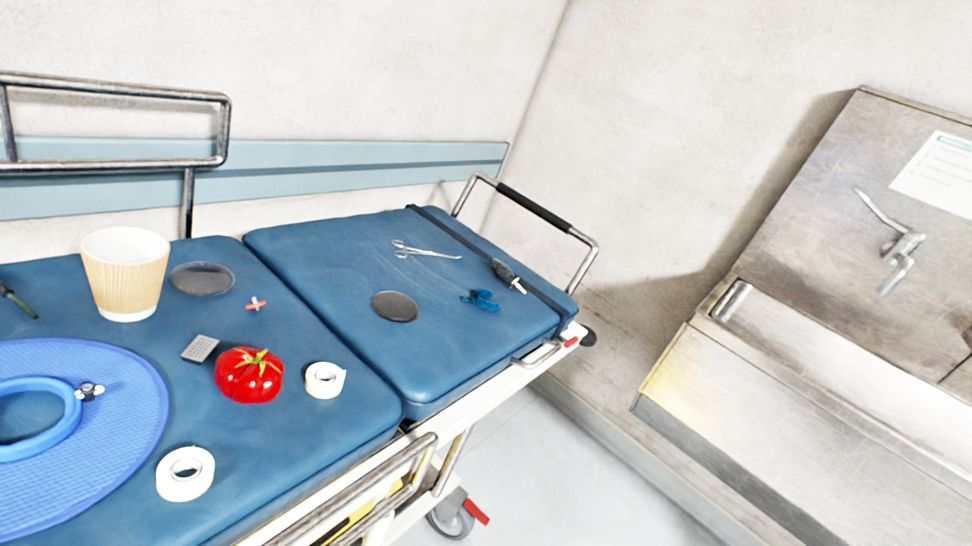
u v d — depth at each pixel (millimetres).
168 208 1032
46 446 513
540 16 1637
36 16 724
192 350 680
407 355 847
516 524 1538
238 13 925
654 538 1674
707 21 1465
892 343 1297
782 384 1059
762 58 1402
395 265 1089
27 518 458
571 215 1876
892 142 1214
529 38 1659
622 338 1854
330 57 1126
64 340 632
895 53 1235
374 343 846
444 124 1572
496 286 1165
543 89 1835
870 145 1240
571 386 2040
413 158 1515
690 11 1486
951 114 1141
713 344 1129
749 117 1452
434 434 725
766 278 1445
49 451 513
